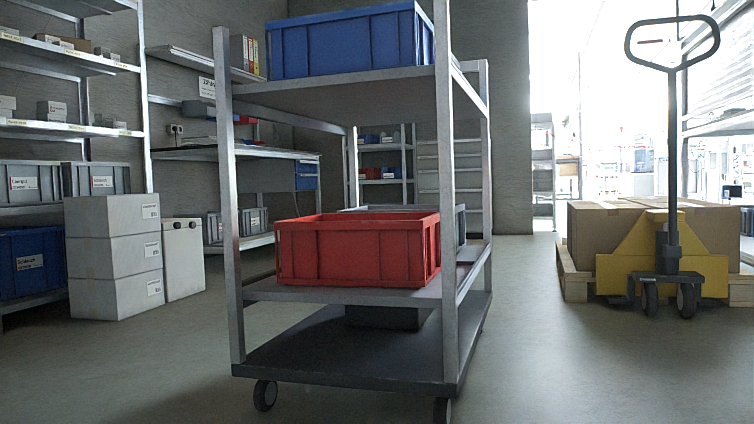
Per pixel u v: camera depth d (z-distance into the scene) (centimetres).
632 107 1681.6
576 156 761.9
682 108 337.4
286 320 222.8
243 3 486.8
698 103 310.7
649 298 200.9
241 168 458.0
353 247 126.2
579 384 142.7
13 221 265.6
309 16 124.1
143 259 246.3
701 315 204.4
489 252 189.9
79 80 306.1
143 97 292.7
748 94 228.7
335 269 128.0
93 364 172.4
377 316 153.2
